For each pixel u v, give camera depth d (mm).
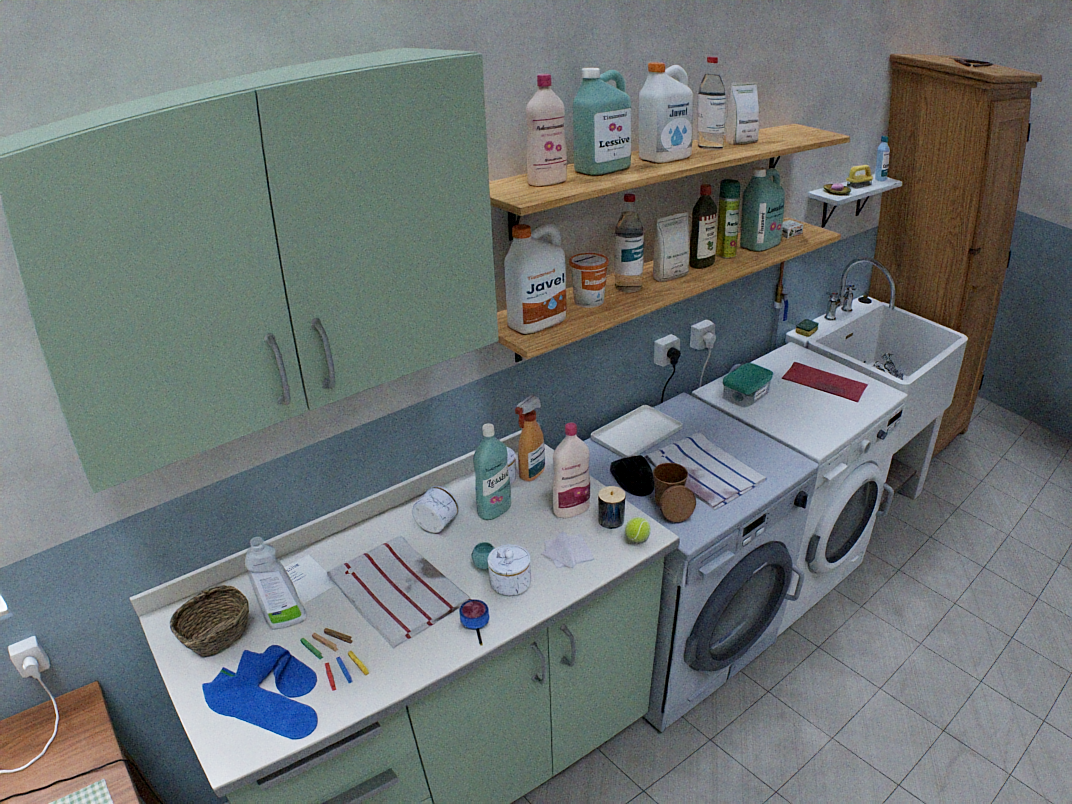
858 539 2716
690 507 2043
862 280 3296
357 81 1244
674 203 2325
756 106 2188
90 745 1475
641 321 2435
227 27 1339
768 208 2341
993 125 2621
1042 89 3168
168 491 1642
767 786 2133
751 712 2406
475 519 2017
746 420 2478
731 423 2464
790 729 2323
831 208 2910
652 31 2008
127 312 1144
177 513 1676
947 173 2830
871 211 3133
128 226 1093
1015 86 2671
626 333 2412
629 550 1888
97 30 1177
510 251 1859
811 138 2329
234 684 1492
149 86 1291
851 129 2808
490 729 1812
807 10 2383
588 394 2410
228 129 1138
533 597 1758
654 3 1972
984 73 2486
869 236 3198
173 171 1107
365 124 1287
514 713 1847
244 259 1245
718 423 2467
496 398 2175
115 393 1178
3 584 1428
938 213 2933
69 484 1474
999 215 2977
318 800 1523
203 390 1284
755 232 2374
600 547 1903
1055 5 2938
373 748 1565
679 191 2319
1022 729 2140
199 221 1168
